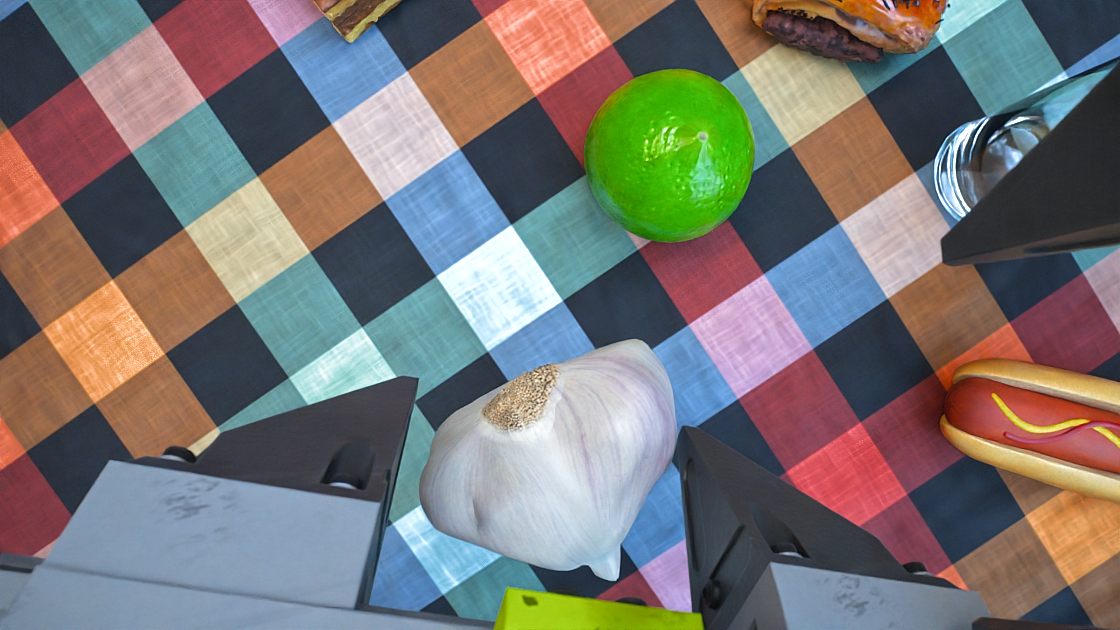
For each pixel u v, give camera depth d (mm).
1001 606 327
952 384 320
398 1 306
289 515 117
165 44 309
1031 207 113
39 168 312
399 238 315
